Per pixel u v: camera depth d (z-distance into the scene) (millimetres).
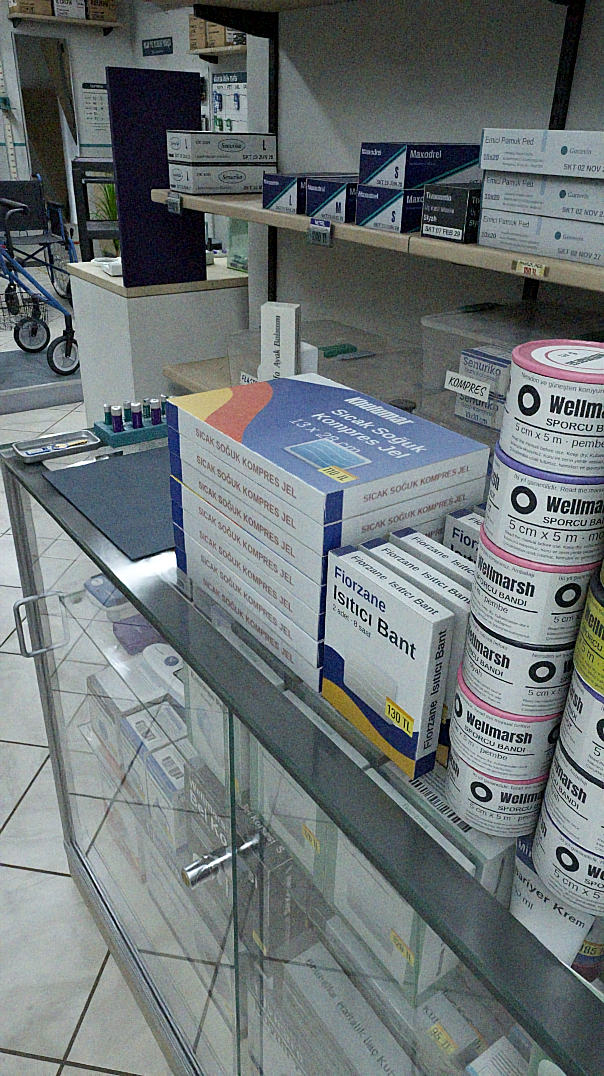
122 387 2390
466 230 1220
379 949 696
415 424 684
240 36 5785
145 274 2200
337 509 565
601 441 382
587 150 1021
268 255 2213
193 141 1810
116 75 1953
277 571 636
